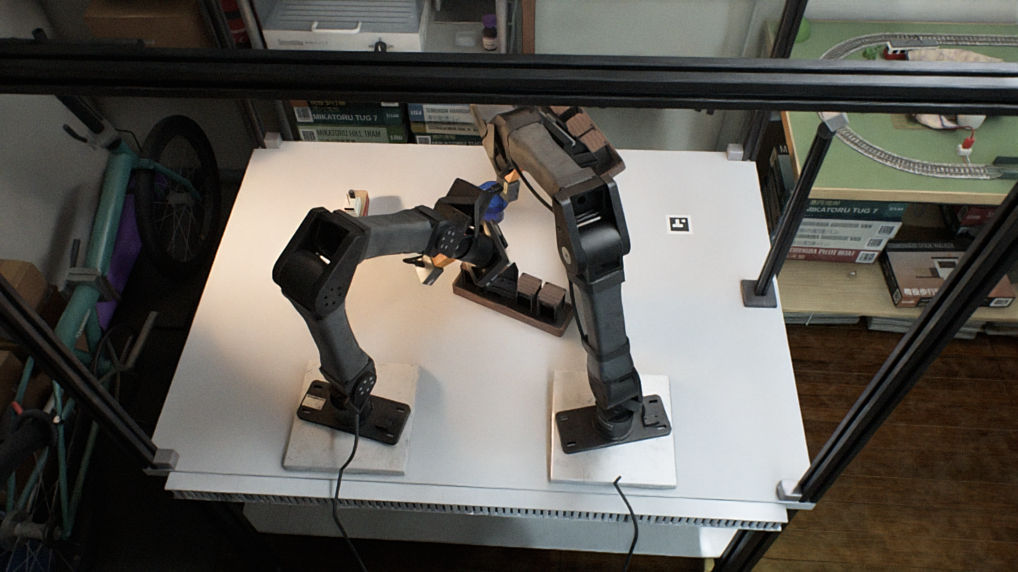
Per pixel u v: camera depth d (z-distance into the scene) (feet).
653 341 4.756
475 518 5.713
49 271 7.417
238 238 5.333
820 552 6.255
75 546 6.437
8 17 6.723
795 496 4.083
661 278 5.035
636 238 5.237
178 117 7.402
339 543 6.405
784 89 1.974
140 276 8.088
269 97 2.106
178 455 4.377
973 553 6.217
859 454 6.735
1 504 6.164
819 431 6.871
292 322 4.912
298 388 4.631
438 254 4.265
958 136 5.759
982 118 5.698
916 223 7.484
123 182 6.441
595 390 4.117
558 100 2.050
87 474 6.198
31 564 5.879
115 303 7.685
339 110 6.756
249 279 5.122
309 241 3.510
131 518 6.565
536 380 4.619
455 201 4.173
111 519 6.564
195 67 2.056
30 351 3.340
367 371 4.118
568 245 3.527
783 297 7.020
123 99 7.992
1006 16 6.522
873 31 6.514
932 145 5.711
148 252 7.049
